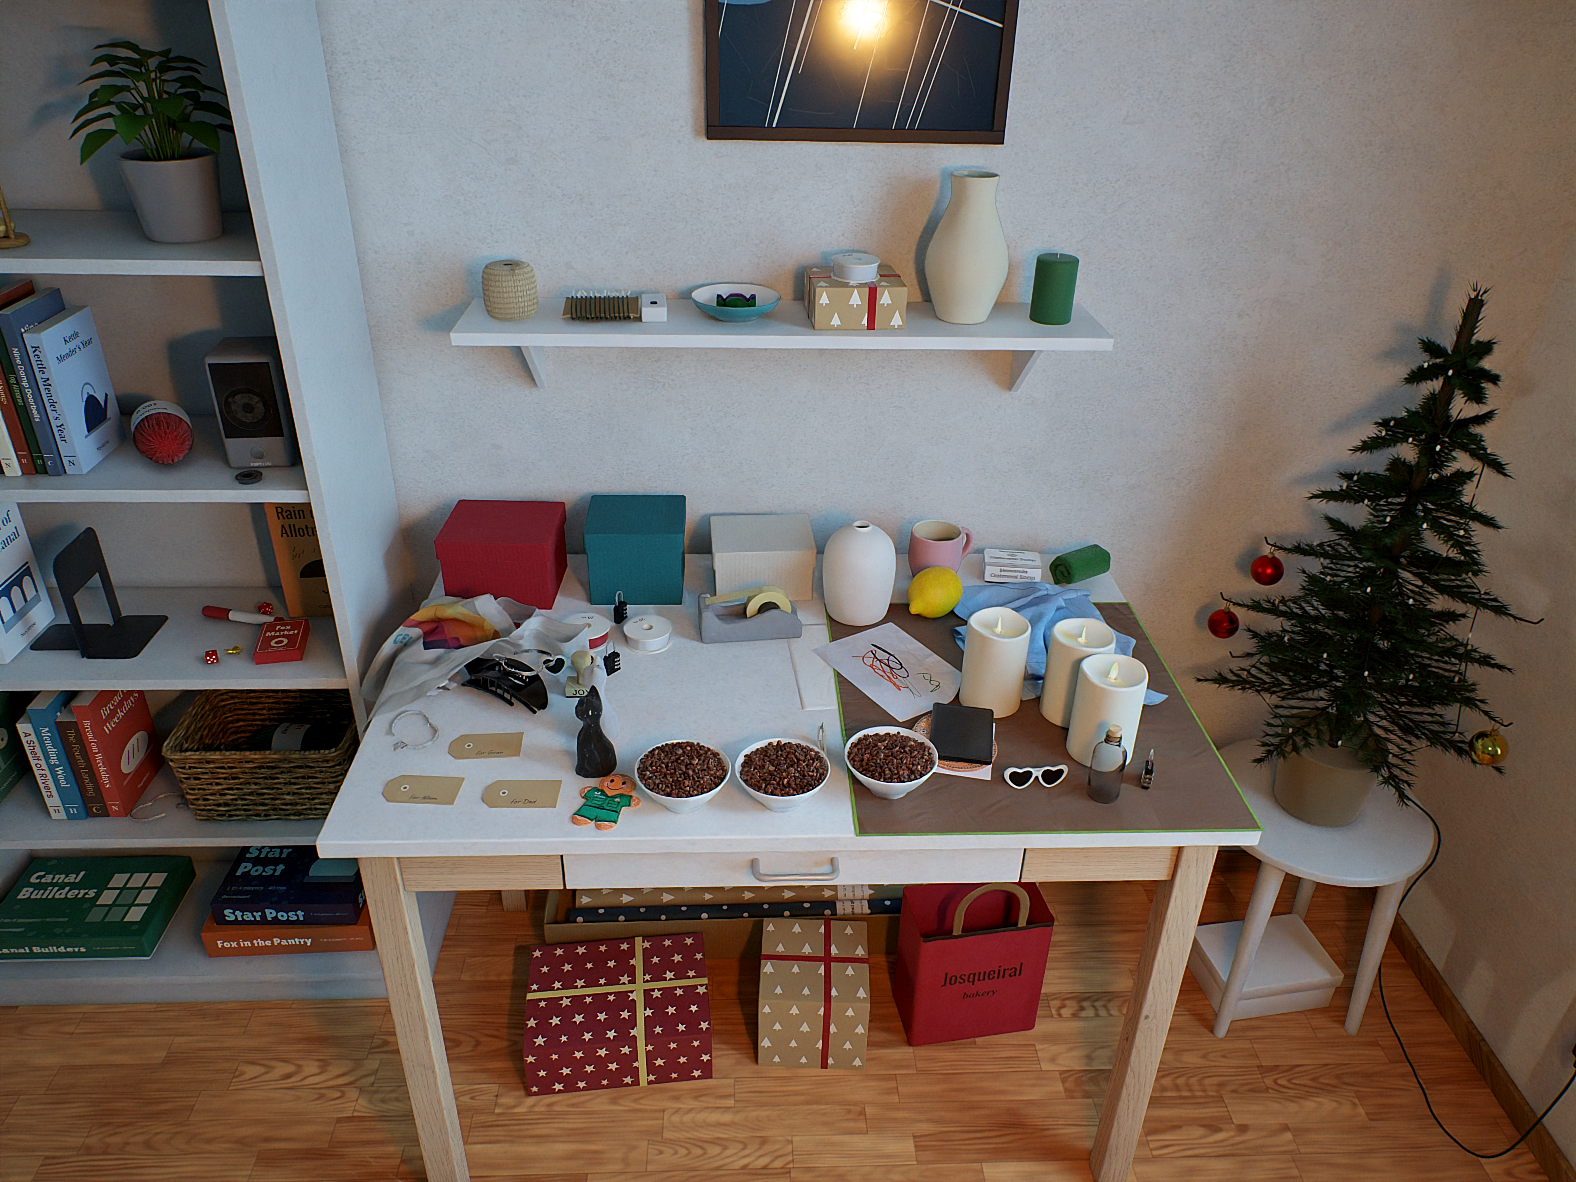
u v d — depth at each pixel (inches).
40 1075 74.01
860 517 75.92
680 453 73.09
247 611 72.19
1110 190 66.16
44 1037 76.52
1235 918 88.30
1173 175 65.90
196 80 54.46
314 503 60.23
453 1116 64.28
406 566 75.27
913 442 73.42
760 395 71.40
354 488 65.00
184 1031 77.17
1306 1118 73.34
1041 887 90.73
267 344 61.04
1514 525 73.68
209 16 58.59
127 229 59.15
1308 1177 69.82
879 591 66.84
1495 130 65.45
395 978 57.26
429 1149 64.02
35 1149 69.56
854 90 62.33
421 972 57.78
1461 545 61.07
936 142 63.69
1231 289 69.37
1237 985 76.16
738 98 62.28
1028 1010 77.70
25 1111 71.75
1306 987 79.25
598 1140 70.89
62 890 80.29
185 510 72.10
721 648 65.82
